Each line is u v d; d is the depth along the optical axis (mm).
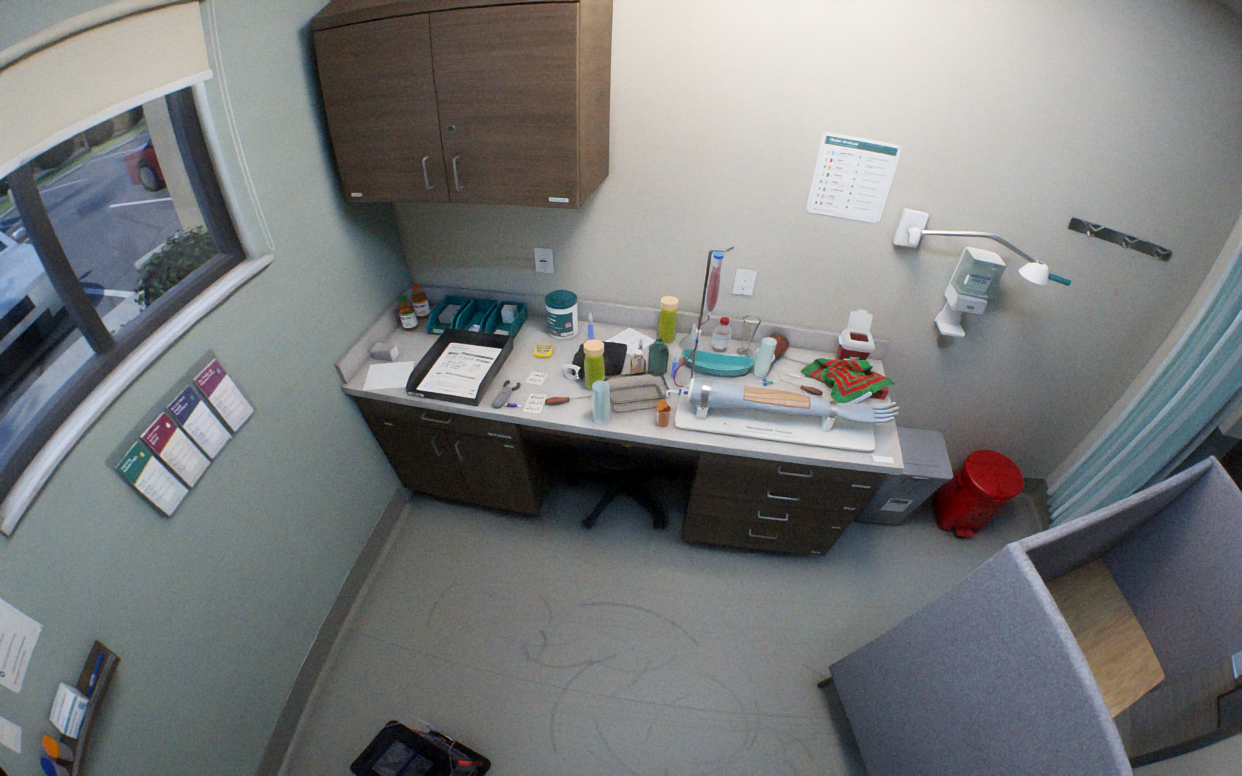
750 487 1767
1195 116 939
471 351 1867
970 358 1874
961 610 930
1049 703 639
